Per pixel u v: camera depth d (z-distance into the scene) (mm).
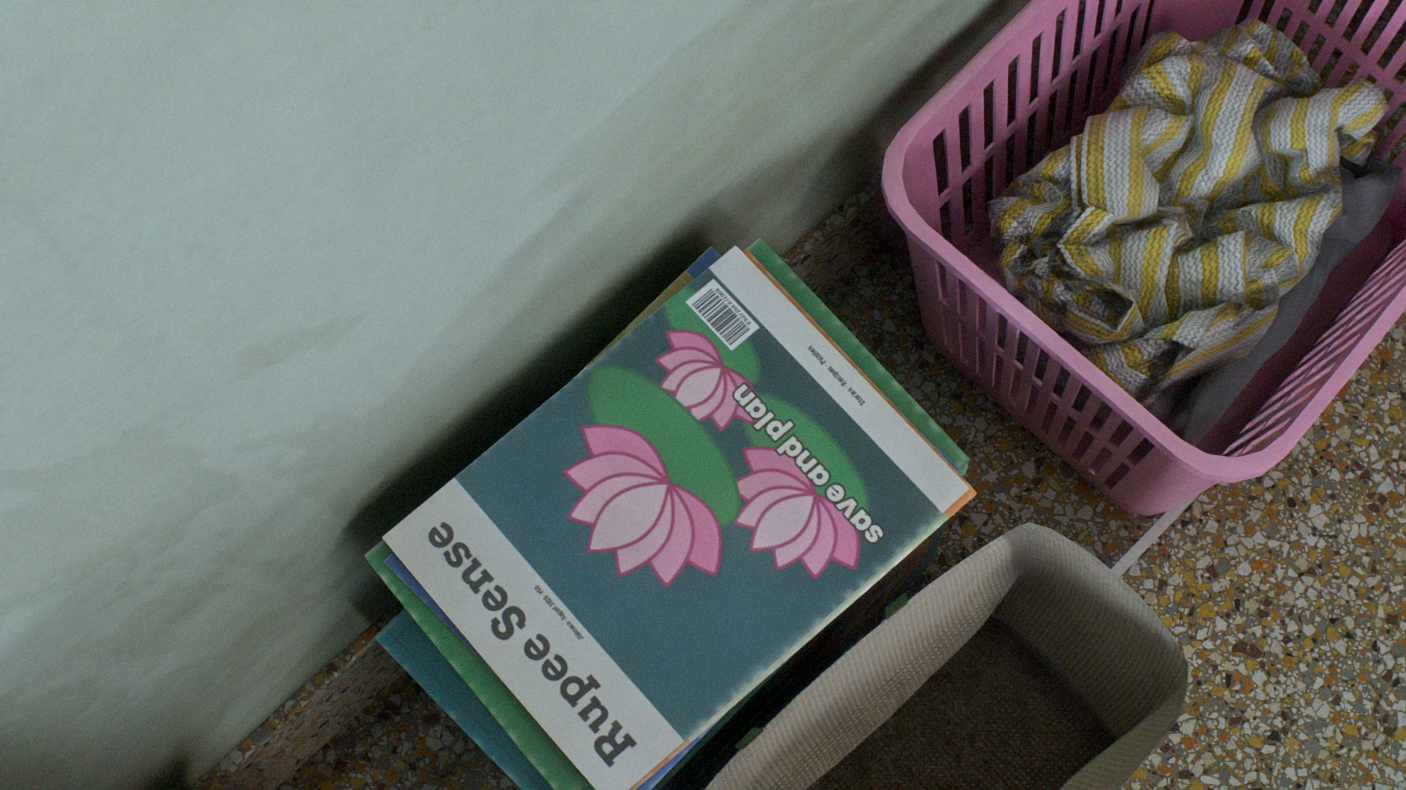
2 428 730
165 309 765
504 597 1050
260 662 1159
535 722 1039
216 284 782
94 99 625
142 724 1082
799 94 1142
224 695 1153
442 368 1038
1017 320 1183
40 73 591
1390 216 1478
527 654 1039
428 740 1353
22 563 825
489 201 927
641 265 1156
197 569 982
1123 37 1436
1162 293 1271
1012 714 1353
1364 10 1553
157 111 659
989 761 1341
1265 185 1301
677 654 1038
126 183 677
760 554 1057
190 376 823
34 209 643
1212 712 1350
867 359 1110
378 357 963
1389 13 1552
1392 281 1287
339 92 746
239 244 773
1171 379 1259
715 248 1237
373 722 1358
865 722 1192
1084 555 1101
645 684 1032
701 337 1102
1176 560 1391
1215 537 1396
